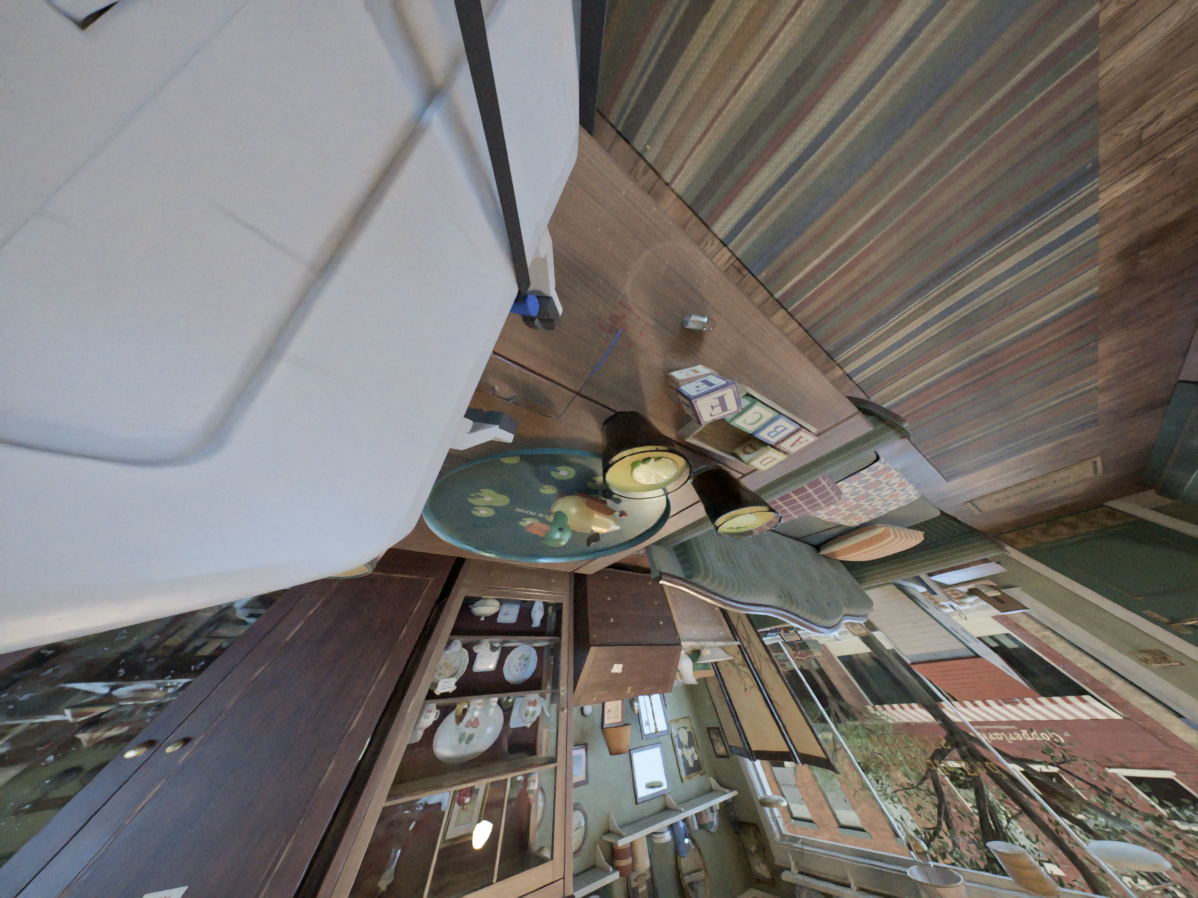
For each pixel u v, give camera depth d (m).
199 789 0.713
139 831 0.641
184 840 0.657
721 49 0.506
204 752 0.755
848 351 1.012
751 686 2.405
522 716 1.381
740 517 0.320
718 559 0.848
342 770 0.842
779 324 0.916
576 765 2.768
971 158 0.646
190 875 0.632
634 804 2.772
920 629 1.428
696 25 0.486
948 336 1.000
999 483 1.921
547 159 0.075
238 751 0.781
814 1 0.478
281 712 0.870
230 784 0.738
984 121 0.603
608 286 0.215
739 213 0.686
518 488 0.399
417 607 1.292
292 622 1.040
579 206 0.179
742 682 2.471
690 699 4.025
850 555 1.278
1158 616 1.970
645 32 0.486
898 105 0.575
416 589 1.352
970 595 2.640
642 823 2.617
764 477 0.440
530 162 0.069
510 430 0.113
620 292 0.219
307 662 0.981
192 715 0.788
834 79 0.543
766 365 0.282
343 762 0.854
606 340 0.248
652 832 2.590
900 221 0.727
